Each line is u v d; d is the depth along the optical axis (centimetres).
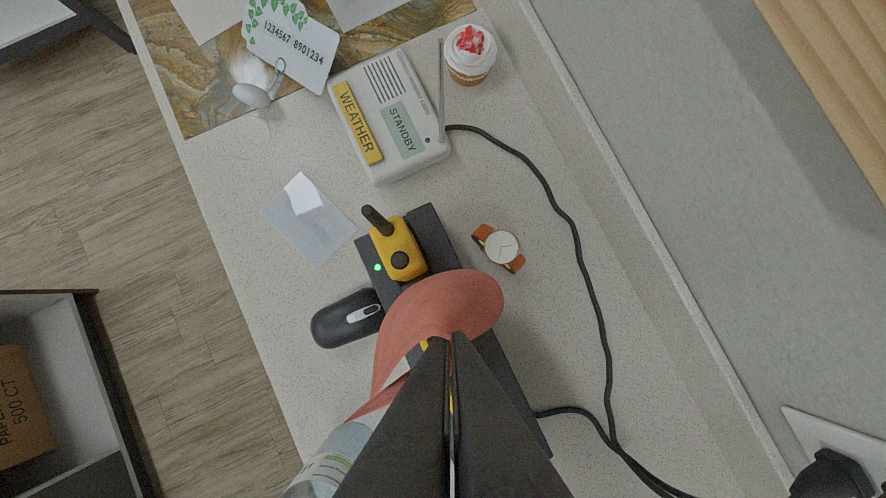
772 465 31.7
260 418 126.4
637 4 25.1
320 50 39.7
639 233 35.1
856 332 21.0
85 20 123.2
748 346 29.8
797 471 31.0
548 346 40.6
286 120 44.1
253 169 43.4
